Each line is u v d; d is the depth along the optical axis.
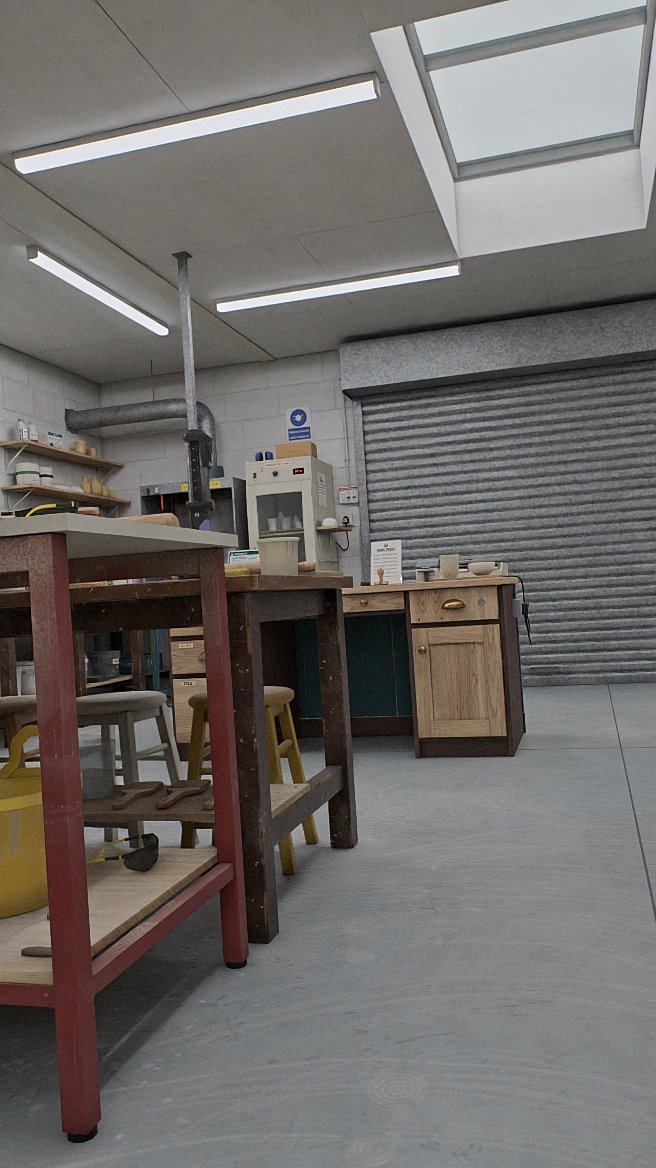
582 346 6.078
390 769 3.742
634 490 6.276
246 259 4.960
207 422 6.909
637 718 4.672
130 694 2.731
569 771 3.475
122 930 1.443
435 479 6.645
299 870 2.429
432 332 6.350
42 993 1.264
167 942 1.969
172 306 5.656
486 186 5.108
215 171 3.929
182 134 3.477
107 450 7.429
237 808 1.827
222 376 7.153
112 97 3.313
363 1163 1.159
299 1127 1.247
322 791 2.403
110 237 4.552
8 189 3.945
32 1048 1.525
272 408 7.041
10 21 2.854
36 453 6.499
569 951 1.783
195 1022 1.582
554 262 5.314
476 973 1.709
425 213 4.506
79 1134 1.245
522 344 6.184
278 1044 1.484
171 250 4.768
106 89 3.259
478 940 1.868
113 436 7.416
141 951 1.426
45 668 1.255
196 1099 1.335
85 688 5.812
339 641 2.618
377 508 6.763
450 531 6.617
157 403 6.744
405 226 4.650
